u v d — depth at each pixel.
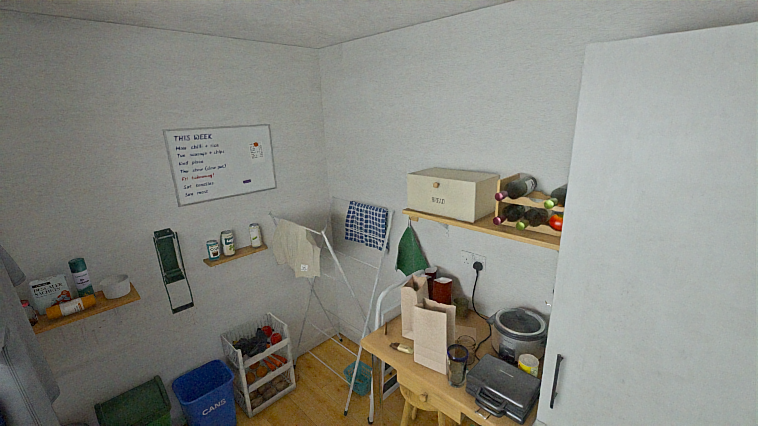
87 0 1.225
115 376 1.784
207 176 1.933
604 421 0.928
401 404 2.193
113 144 1.608
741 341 0.693
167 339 1.941
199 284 2.017
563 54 1.308
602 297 0.862
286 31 1.784
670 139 0.701
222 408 1.957
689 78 0.660
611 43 0.733
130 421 1.641
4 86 1.327
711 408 0.753
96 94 1.532
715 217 0.679
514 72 1.450
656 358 0.807
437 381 1.400
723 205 0.667
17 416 0.943
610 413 0.912
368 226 2.293
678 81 0.672
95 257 1.635
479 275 1.809
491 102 1.551
